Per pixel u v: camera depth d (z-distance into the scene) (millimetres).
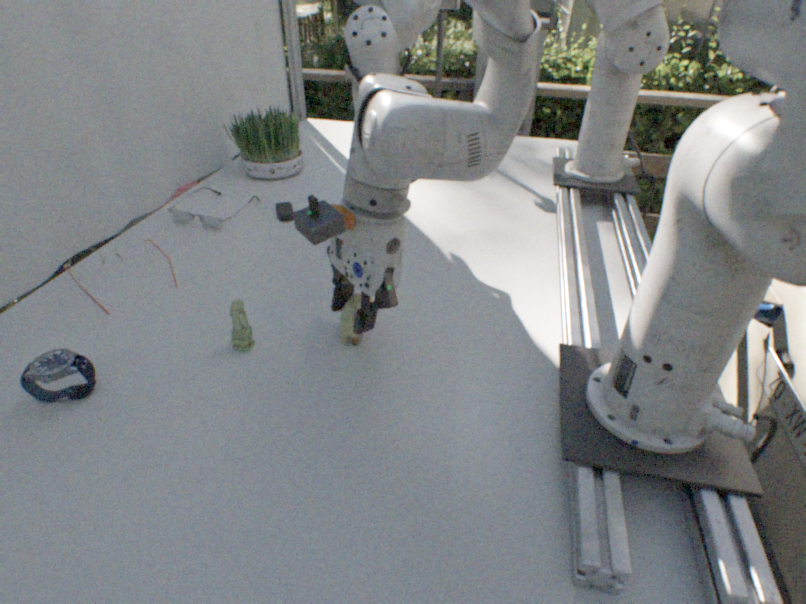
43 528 454
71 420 559
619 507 437
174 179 1093
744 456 476
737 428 461
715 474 459
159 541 446
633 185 1044
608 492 449
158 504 476
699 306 398
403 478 505
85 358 575
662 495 493
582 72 3336
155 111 1001
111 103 873
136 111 927
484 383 619
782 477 1298
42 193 785
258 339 682
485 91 470
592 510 434
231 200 1061
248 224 969
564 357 591
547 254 889
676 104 1909
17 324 701
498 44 399
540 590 417
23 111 728
